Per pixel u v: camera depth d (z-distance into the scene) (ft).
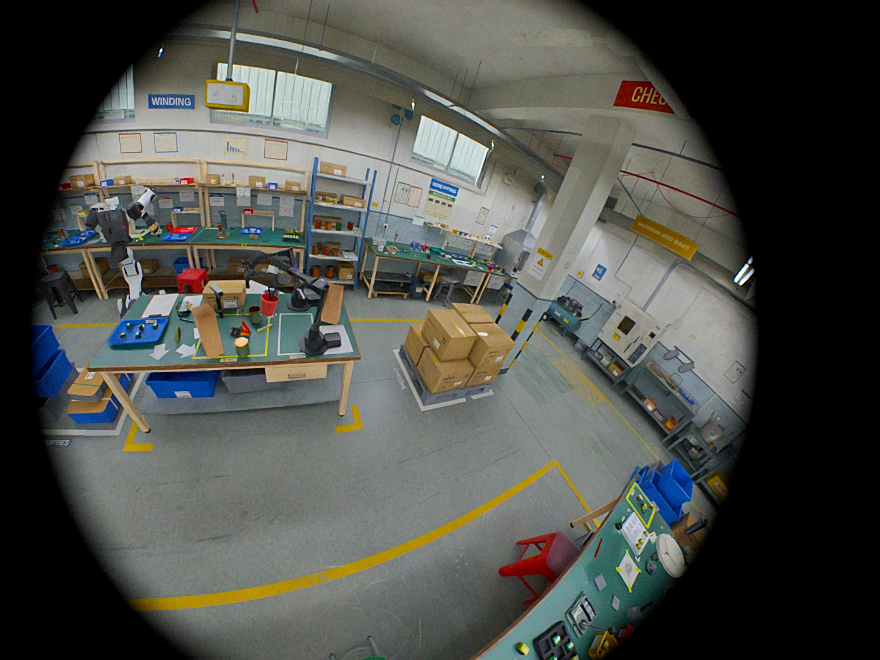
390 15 4.933
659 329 9.463
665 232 5.768
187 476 4.050
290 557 3.665
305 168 9.219
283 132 8.035
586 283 15.394
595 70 4.043
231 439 5.088
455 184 12.236
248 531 3.760
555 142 10.806
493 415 8.175
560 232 6.619
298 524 4.196
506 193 13.567
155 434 4.368
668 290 10.155
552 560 3.272
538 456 7.120
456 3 3.805
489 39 4.884
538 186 13.777
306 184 9.603
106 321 6.058
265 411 5.999
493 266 15.469
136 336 3.528
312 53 5.839
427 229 13.498
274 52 4.487
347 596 3.399
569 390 10.774
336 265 12.905
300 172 9.329
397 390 7.985
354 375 7.991
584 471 6.933
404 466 5.927
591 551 2.752
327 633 2.824
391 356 9.270
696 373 8.722
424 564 4.157
